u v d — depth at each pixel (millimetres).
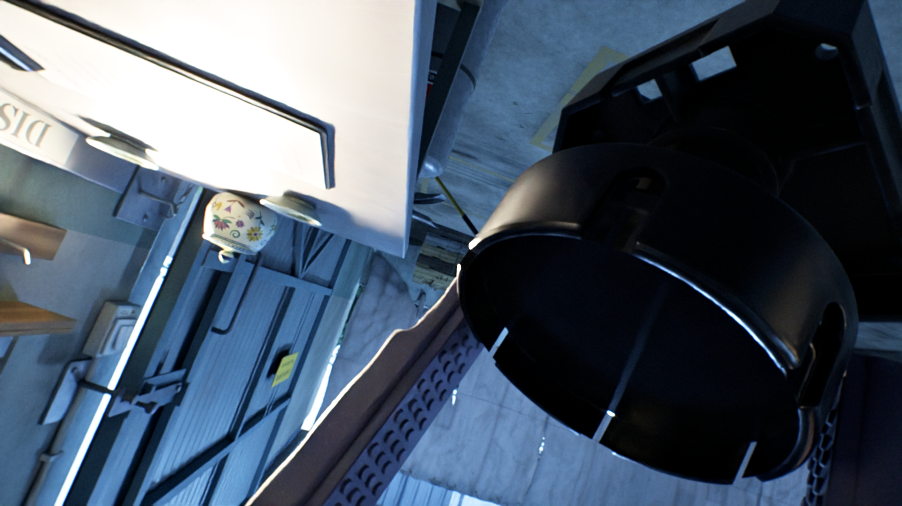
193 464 1948
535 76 1786
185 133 524
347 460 94
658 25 1342
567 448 6251
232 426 2387
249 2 221
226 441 2302
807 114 113
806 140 111
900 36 1124
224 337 1813
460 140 2622
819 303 68
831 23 90
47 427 1056
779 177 113
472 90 1325
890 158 102
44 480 1077
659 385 99
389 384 105
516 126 2234
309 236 2570
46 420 1031
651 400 104
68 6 298
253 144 467
